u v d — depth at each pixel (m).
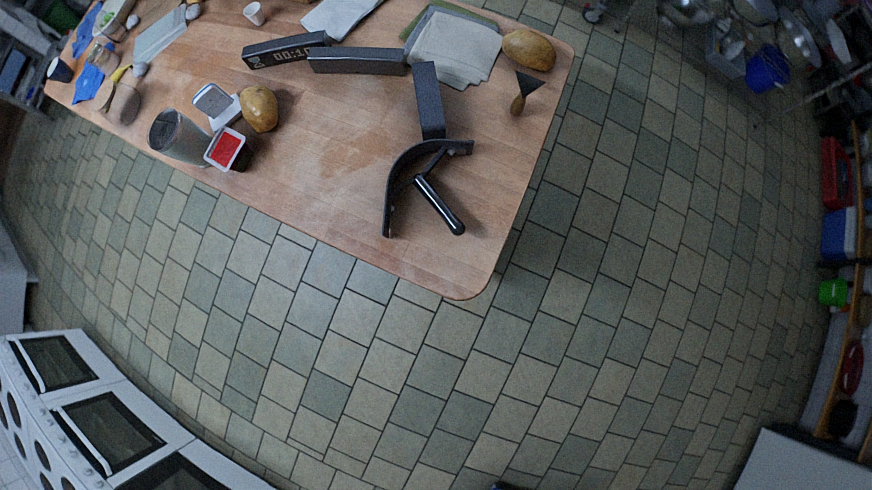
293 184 0.650
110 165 1.540
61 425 0.715
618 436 1.424
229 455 1.401
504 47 0.637
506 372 1.456
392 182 0.624
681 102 1.582
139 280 1.479
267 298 1.479
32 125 1.593
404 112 0.664
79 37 0.682
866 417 0.769
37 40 1.022
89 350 1.303
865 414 0.790
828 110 1.423
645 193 1.531
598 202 1.525
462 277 0.636
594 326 1.475
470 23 0.652
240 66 0.677
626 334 1.471
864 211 1.106
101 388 1.136
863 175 1.125
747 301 1.483
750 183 1.545
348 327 1.471
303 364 1.454
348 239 0.641
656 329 1.472
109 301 1.464
